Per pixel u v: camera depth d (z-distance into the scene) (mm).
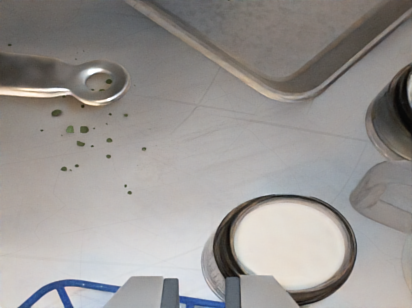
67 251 503
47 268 499
